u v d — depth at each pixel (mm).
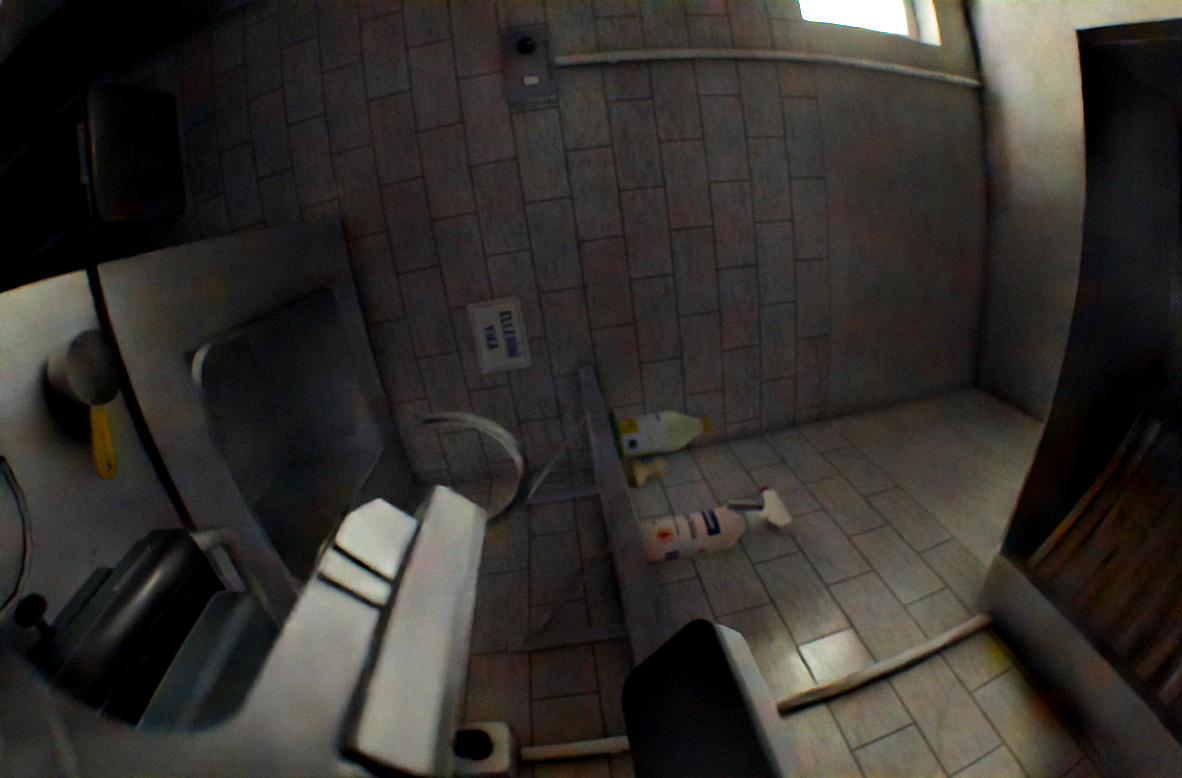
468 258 998
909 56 905
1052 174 801
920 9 895
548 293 1046
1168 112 313
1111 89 303
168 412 386
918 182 1034
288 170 868
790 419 1234
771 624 673
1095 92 306
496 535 985
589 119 920
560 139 929
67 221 501
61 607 188
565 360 1106
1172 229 387
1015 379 1092
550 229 997
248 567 273
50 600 179
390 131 876
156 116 624
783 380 1190
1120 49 241
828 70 915
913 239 1089
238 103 785
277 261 657
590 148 943
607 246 1024
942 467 946
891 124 973
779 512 698
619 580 647
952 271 1135
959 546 715
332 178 892
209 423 459
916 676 509
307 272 760
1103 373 454
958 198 1058
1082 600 411
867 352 1192
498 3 800
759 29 870
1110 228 372
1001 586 530
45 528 196
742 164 986
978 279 1154
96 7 370
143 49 614
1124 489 438
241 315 550
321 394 942
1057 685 377
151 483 342
